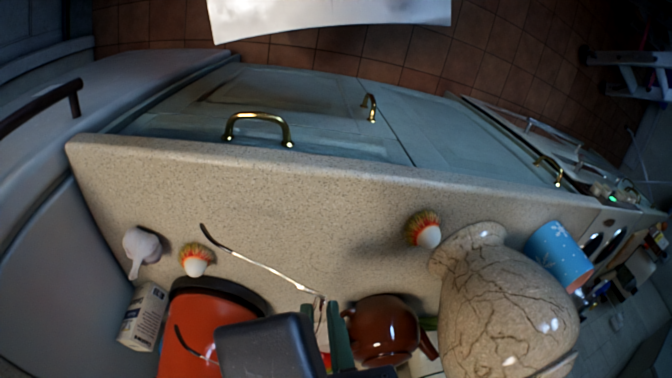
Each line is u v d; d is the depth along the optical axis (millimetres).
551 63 1004
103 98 321
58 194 205
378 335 334
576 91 1096
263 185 261
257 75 700
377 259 351
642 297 800
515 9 852
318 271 358
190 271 285
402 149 425
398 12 310
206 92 509
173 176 245
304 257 336
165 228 291
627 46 841
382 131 477
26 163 148
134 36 814
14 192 124
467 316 230
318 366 53
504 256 265
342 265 353
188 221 285
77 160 216
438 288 428
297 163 258
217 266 341
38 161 165
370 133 456
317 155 279
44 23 509
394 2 301
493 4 851
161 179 246
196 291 336
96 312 263
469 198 296
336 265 352
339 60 1010
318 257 338
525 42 949
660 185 1003
